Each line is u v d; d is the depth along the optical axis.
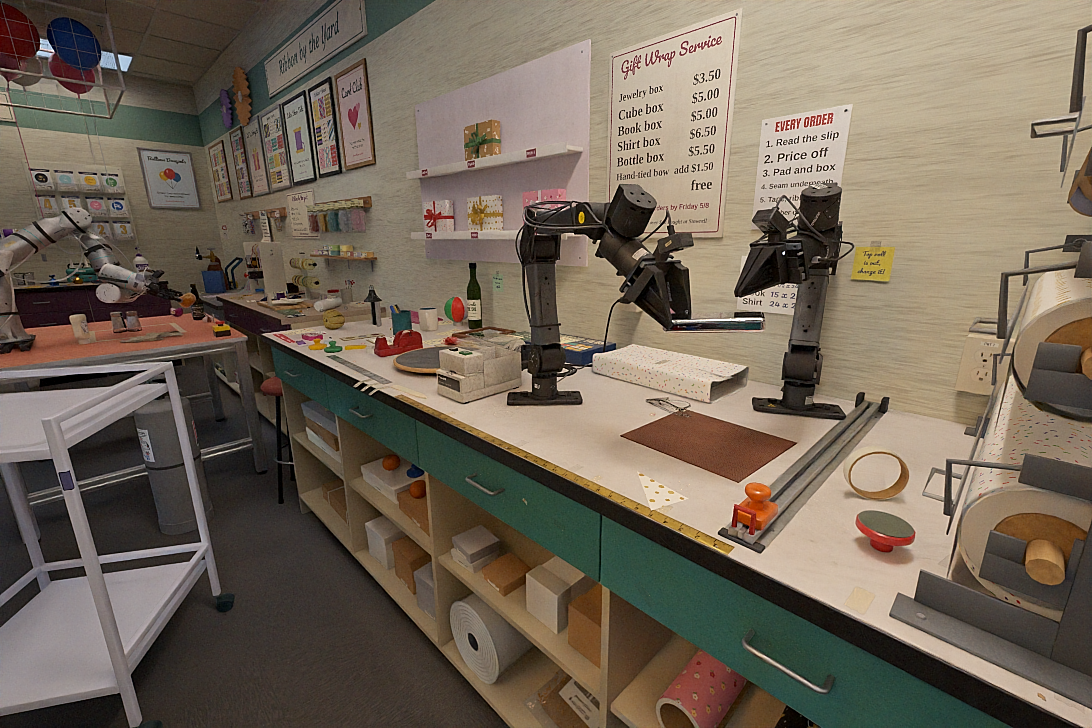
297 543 2.121
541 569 1.167
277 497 2.497
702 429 1.022
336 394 1.640
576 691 1.229
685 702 0.847
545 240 1.112
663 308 0.786
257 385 3.840
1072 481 0.436
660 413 1.122
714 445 0.944
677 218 1.434
